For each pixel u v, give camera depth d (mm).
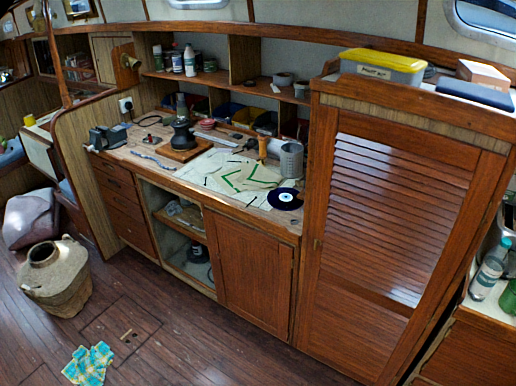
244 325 1866
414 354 1147
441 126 705
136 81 1962
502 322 834
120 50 1778
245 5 1278
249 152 1663
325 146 903
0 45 3122
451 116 664
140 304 1974
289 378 1606
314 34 1183
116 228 2179
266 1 1215
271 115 1935
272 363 1675
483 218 731
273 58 1749
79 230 2356
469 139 680
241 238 1376
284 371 1637
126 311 1929
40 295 1641
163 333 1815
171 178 1449
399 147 778
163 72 1984
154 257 2032
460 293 943
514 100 784
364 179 887
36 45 2803
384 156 822
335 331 1345
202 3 1377
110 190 1909
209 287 1897
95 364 1614
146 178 1602
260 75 1845
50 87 3137
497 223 964
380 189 880
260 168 1489
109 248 2259
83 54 2558
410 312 1037
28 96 2957
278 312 1512
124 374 1601
